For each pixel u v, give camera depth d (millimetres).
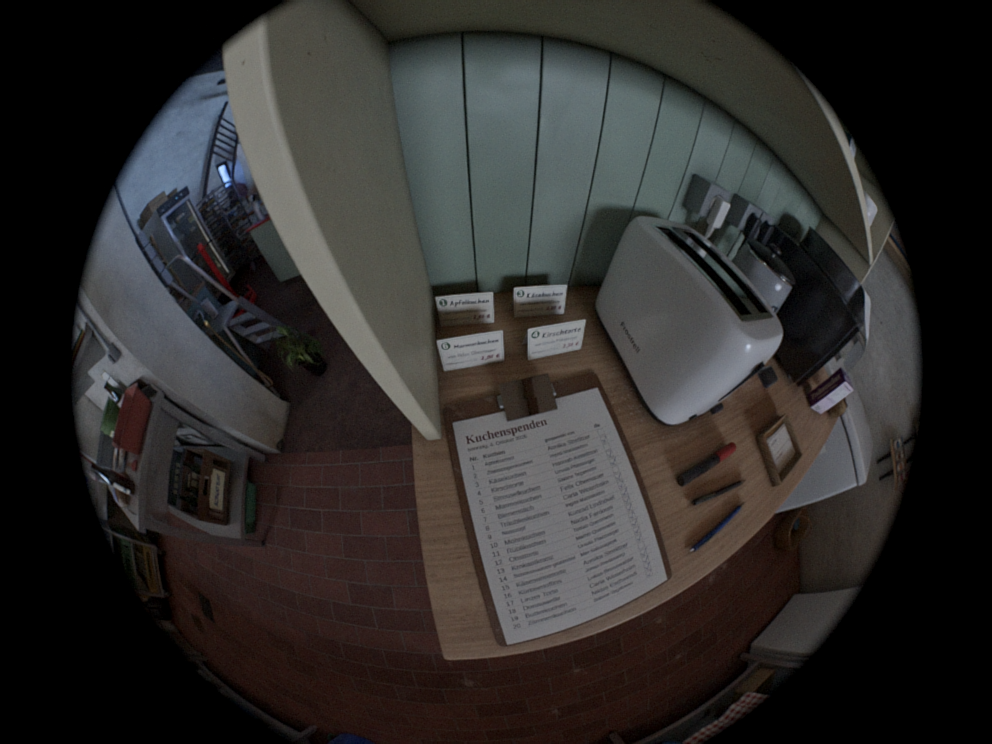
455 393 340
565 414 319
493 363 366
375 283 139
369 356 144
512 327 404
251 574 642
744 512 218
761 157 169
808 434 260
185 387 481
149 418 289
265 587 627
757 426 291
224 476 750
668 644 524
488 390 342
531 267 410
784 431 268
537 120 202
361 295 117
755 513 212
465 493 267
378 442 1173
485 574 216
